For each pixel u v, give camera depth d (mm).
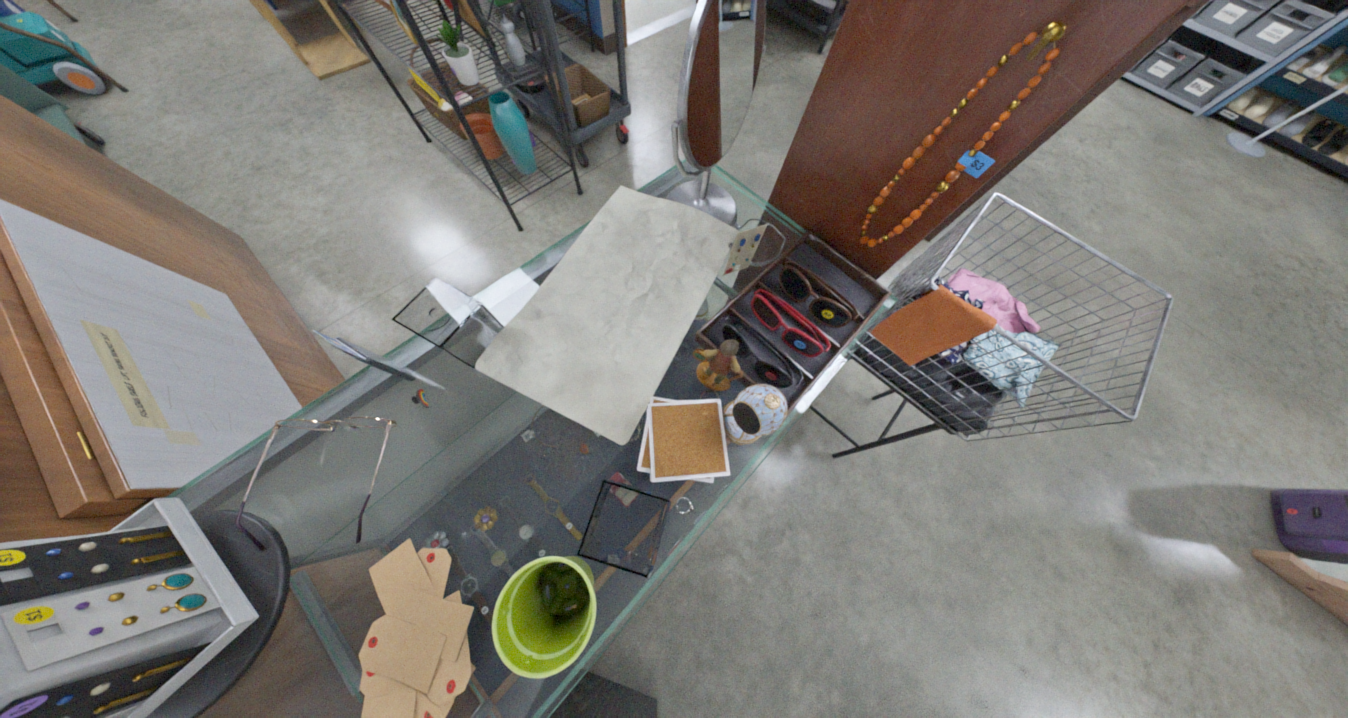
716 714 1033
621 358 468
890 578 1210
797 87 2297
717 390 460
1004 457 1414
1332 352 1770
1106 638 1191
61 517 450
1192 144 2402
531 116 1984
